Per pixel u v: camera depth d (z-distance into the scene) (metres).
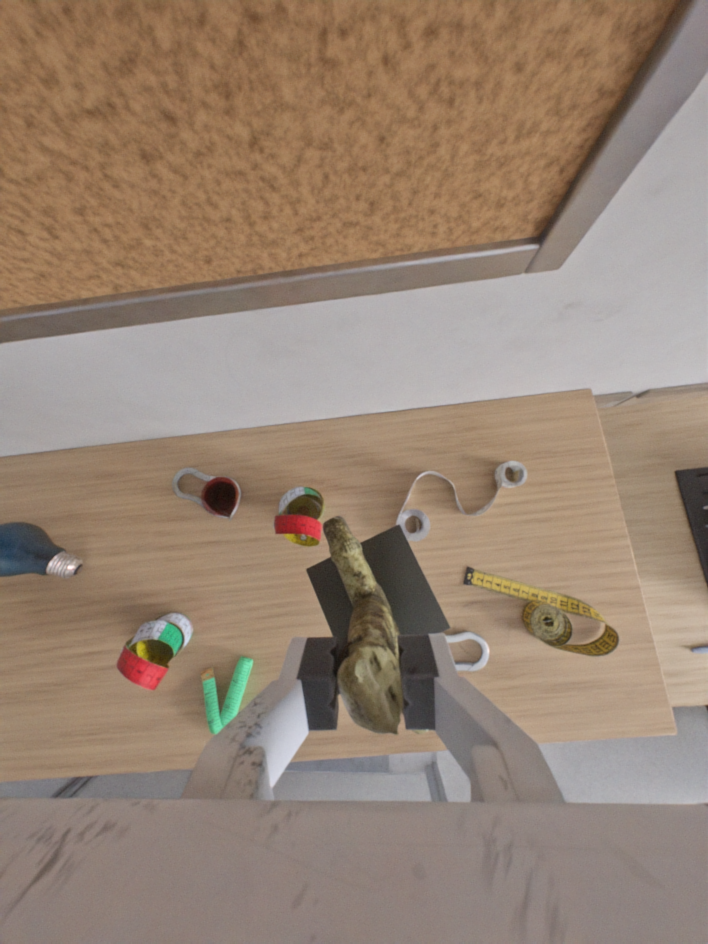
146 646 0.320
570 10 0.075
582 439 0.365
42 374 0.230
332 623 0.170
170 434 0.389
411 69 0.082
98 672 0.353
